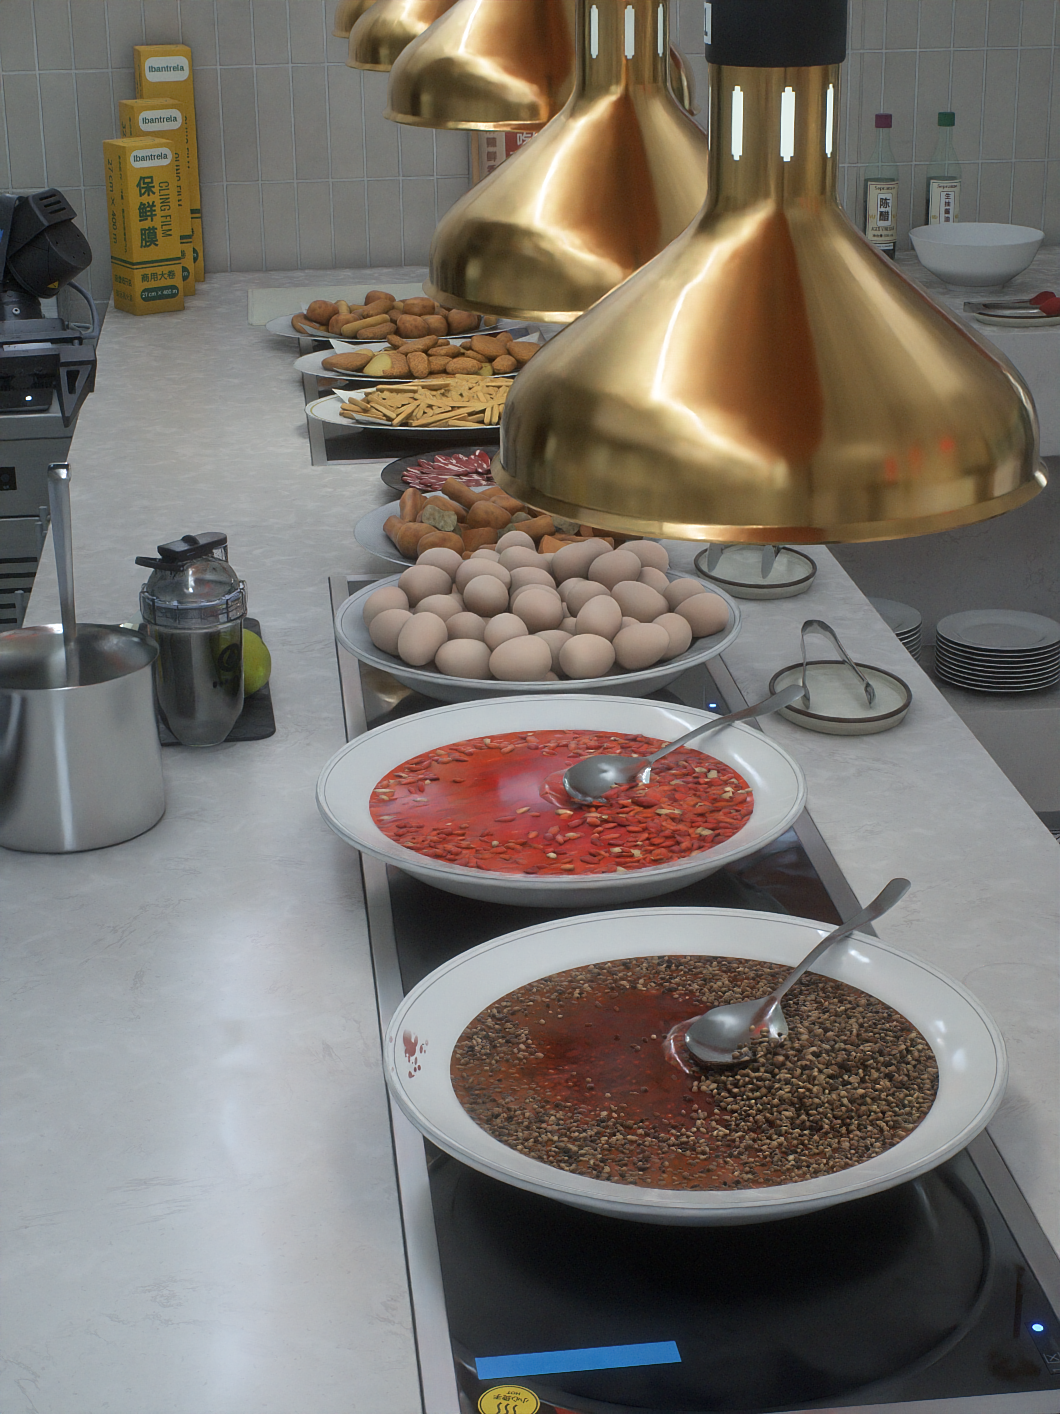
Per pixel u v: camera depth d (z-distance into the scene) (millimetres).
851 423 1203
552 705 2169
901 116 4638
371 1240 1494
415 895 1965
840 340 1228
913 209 4703
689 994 1672
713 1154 1474
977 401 1241
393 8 3116
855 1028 1613
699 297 1251
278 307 4249
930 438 1214
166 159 4159
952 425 1223
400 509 2829
